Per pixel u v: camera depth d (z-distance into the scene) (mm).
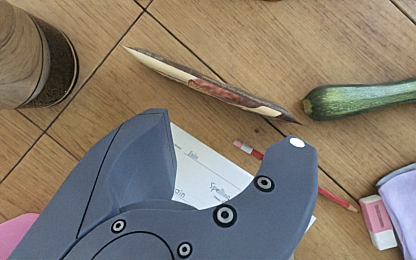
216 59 248
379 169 256
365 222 262
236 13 243
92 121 258
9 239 222
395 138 253
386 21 241
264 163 93
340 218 263
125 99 254
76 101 256
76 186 81
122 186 97
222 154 258
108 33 248
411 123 251
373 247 265
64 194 78
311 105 221
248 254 62
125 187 100
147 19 246
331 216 263
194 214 72
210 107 253
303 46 245
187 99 253
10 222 243
